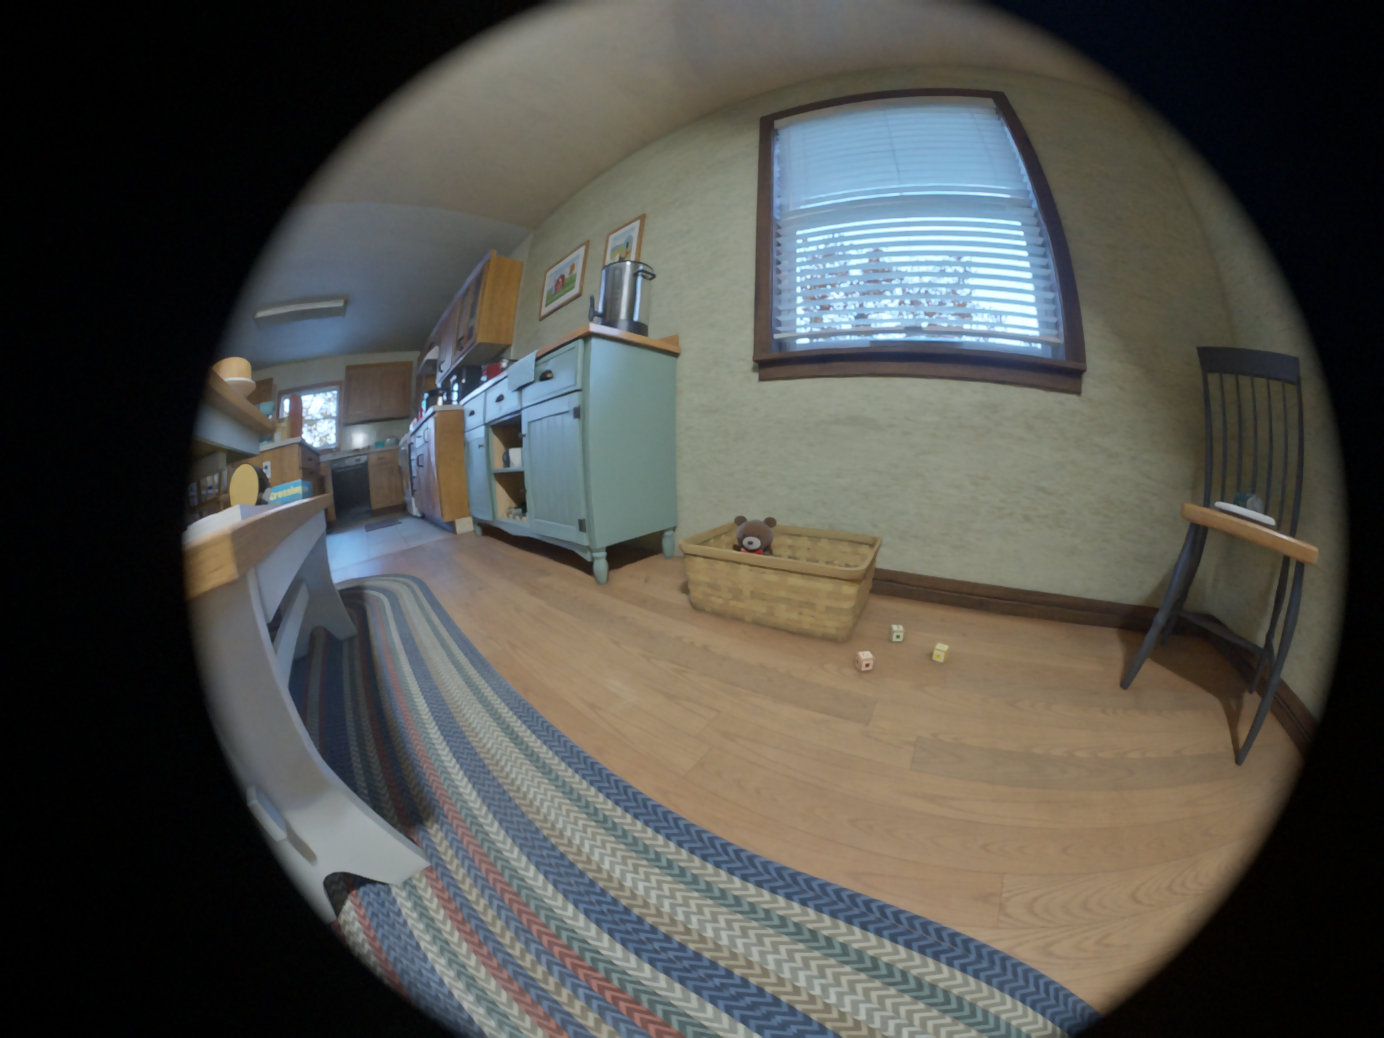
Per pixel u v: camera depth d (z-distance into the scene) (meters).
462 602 0.940
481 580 1.147
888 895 0.256
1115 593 0.768
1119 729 0.402
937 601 1.065
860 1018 0.102
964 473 0.957
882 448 1.060
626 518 1.239
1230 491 0.446
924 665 0.741
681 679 0.702
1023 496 0.882
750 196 1.000
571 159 1.057
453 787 0.312
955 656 0.765
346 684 0.391
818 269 1.001
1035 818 0.305
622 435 1.160
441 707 0.467
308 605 0.414
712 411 1.312
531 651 0.738
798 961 0.182
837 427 1.111
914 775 0.443
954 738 0.508
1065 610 0.855
